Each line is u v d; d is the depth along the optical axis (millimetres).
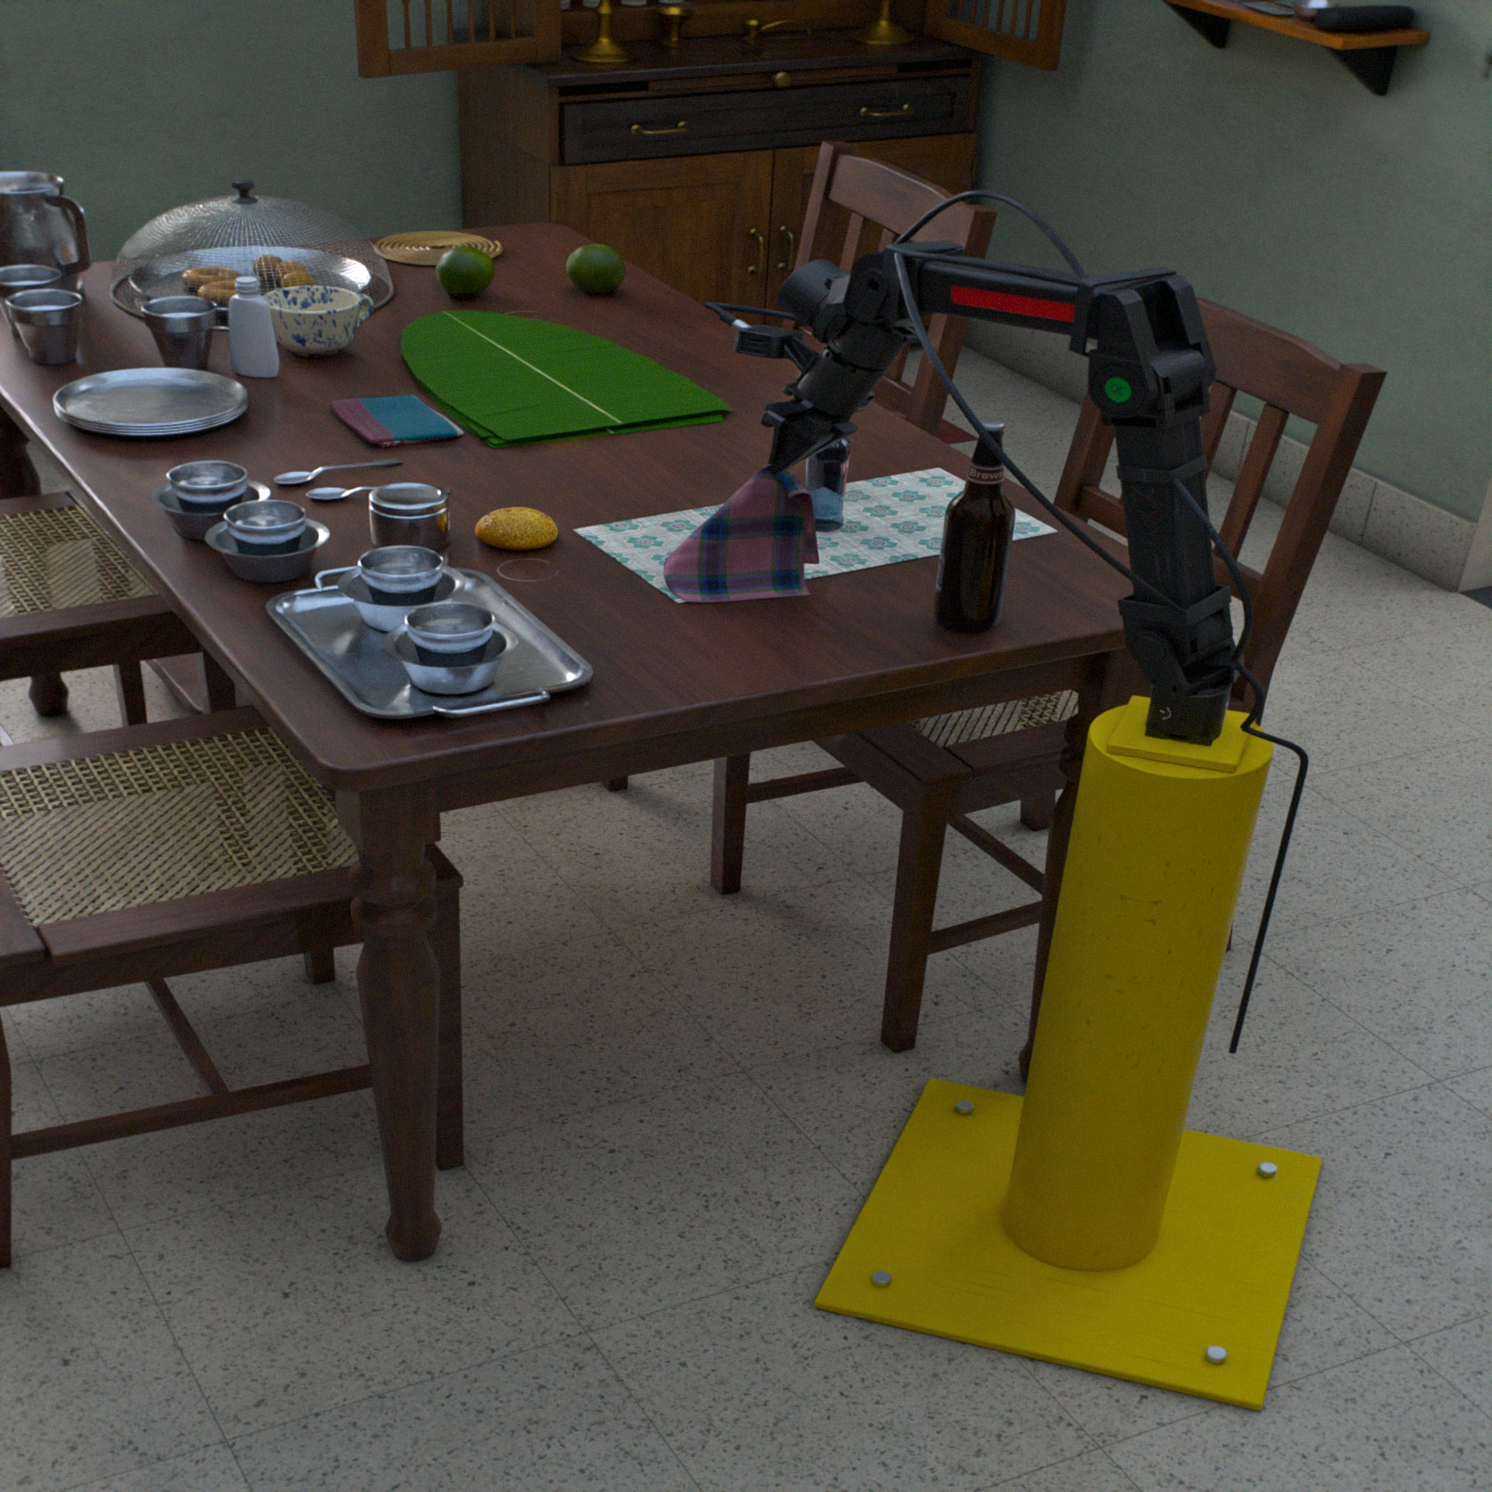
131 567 2809
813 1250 2352
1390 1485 2102
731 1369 2199
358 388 2636
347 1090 2329
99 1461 2073
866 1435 2130
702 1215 2393
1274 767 3304
